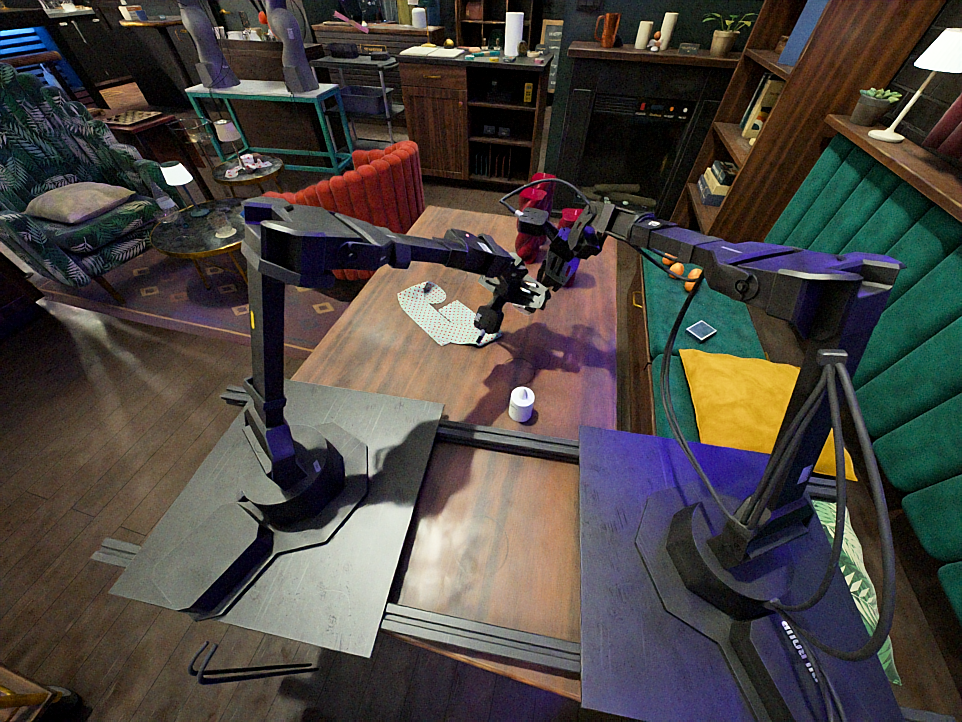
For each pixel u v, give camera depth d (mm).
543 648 438
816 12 1261
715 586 422
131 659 985
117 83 5598
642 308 1503
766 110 1651
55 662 975
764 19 1599
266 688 953
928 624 768
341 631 438
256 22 3867
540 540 545
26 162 1809
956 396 749
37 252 1598
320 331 1880
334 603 457
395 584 503
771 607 398
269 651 1006
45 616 1044
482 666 446
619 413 1571
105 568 1134
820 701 361
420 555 528
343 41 3749
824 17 1118
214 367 1709
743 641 407
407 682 968
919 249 884
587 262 1060
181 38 4015
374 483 564
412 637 463
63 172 1931
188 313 1961
